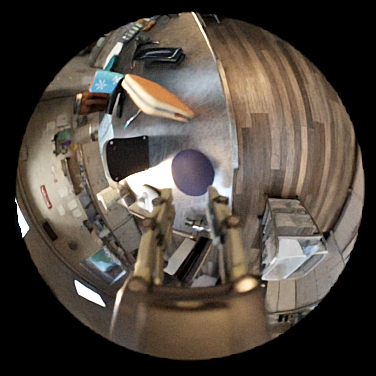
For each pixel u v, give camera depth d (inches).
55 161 37.41
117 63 6.38
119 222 93.81
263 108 23.99
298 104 14.78
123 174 7.95
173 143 8.16
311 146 18.27
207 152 7.13
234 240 2.49
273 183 32.66
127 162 8.00
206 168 7.26
